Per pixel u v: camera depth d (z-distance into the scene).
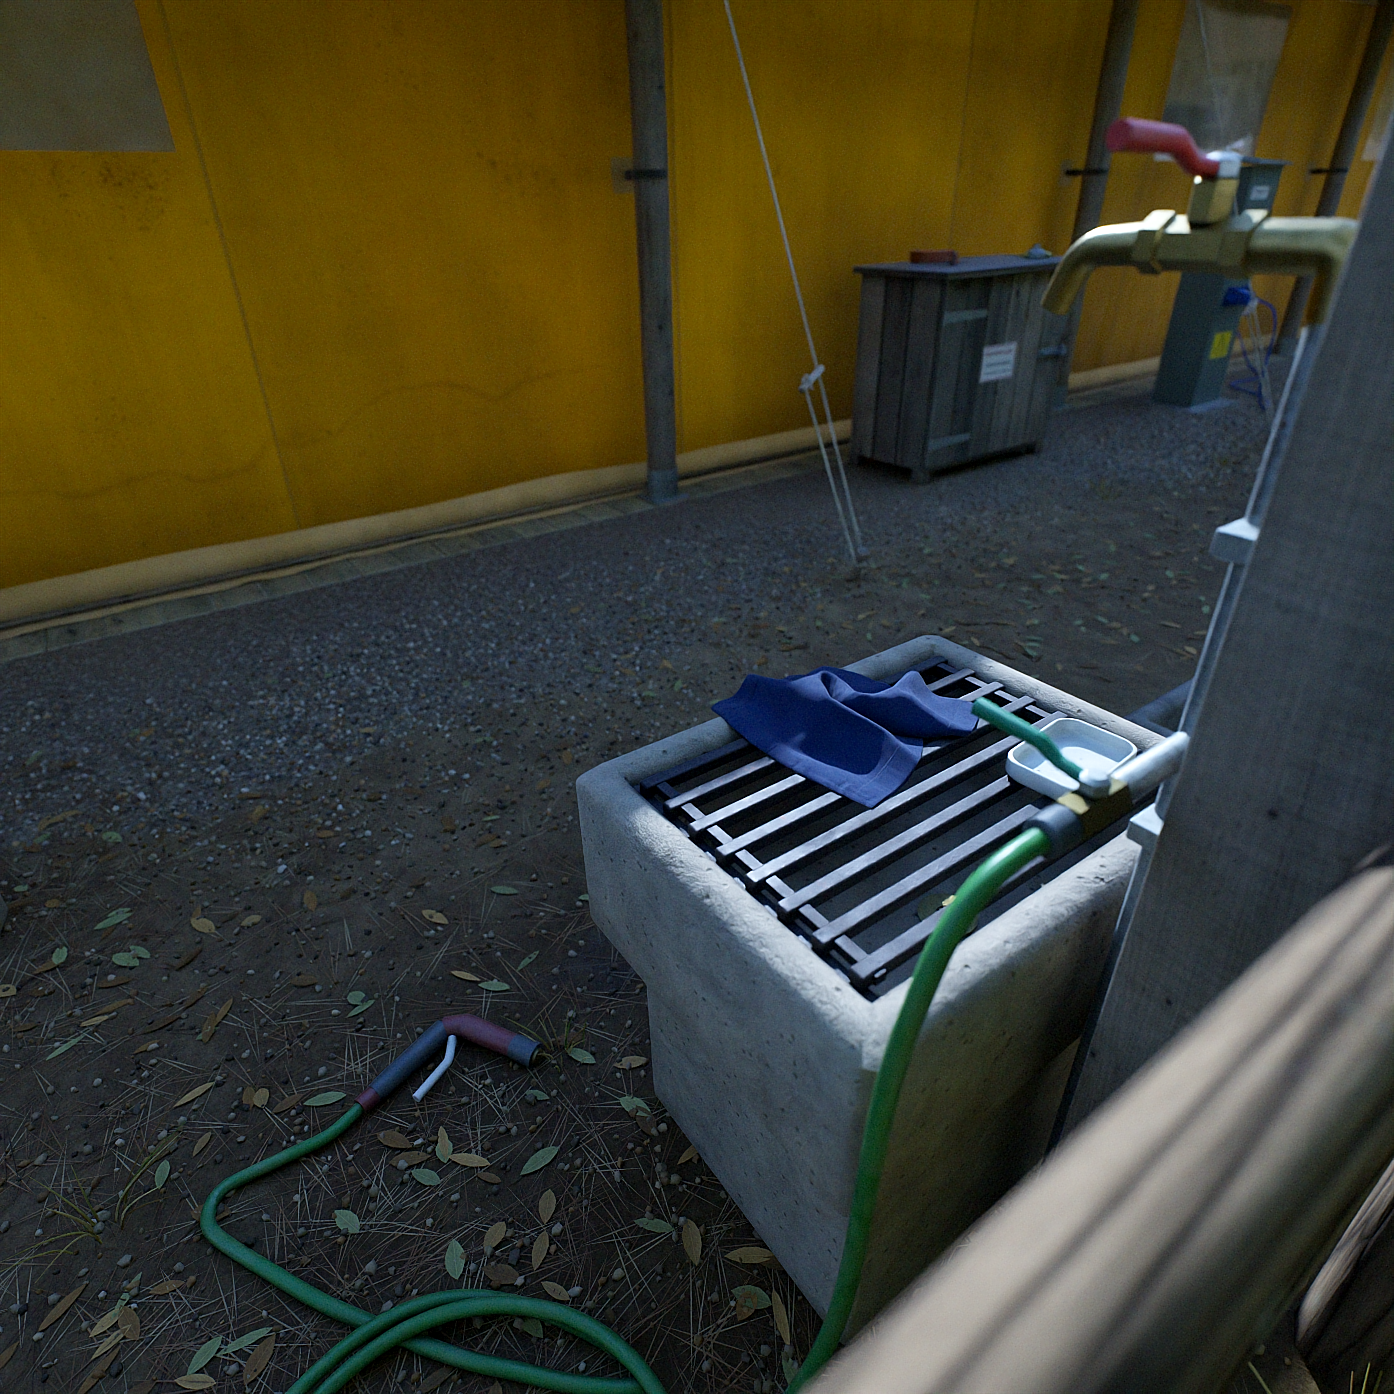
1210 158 0.462
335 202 2.440
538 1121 1.059
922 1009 0.489
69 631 2.341
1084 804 0.511
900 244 3.700
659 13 2.543
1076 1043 0.870
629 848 0.785
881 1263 0.789
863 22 3.177
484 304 2.791
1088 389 4.865
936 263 3.254
